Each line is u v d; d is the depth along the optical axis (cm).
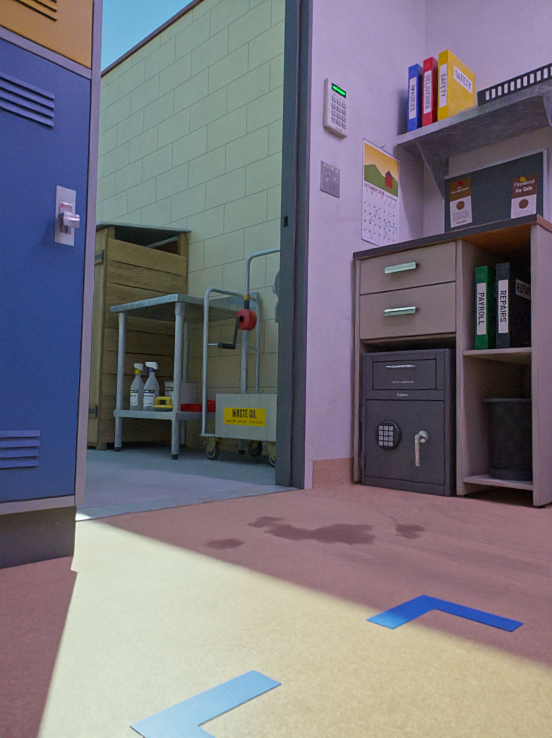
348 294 228.2
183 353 380.9
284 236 216.6
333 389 219.3
